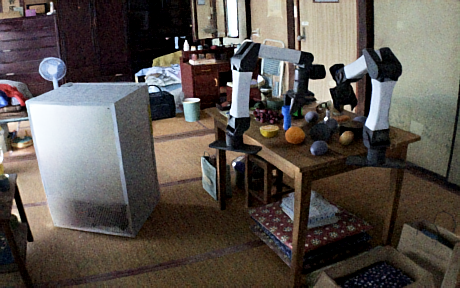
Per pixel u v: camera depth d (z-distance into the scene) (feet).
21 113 11.023
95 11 17.008
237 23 14.479
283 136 5.335
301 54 4.904
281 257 5.548
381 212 6.645
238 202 7.599
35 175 9.230
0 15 16.682
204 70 13.702
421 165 8.076
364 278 4.250
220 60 14.513
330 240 5.282
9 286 5.032
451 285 4.213
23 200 7.901
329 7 10.378
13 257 5.071
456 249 4.080
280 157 4.647
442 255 4.067
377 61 3.908
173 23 18.231
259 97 13.510
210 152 10.377
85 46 17.180
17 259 4.822
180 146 10.943
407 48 8.162
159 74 16.996
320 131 4.957
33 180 8.937
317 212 5.595
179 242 6.296
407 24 8.050
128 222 6.348
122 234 6.442
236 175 8.171
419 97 8.000
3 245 5.145
